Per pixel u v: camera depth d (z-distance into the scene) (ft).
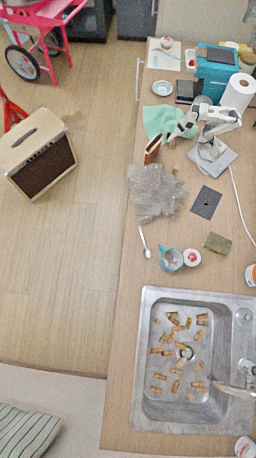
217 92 3.464
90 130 7.095
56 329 5.627
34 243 6.172
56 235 6.234
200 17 3.890
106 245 6.179
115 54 7.967
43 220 6.338
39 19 5.392
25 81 7.620
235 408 2.645
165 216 3.279
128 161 6.831
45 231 6.260
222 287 3.035
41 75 7.689
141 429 2.580
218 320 3.303
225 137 3.630
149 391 3.195
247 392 1.715
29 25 5.676
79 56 7.934
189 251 3.008
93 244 6.182
